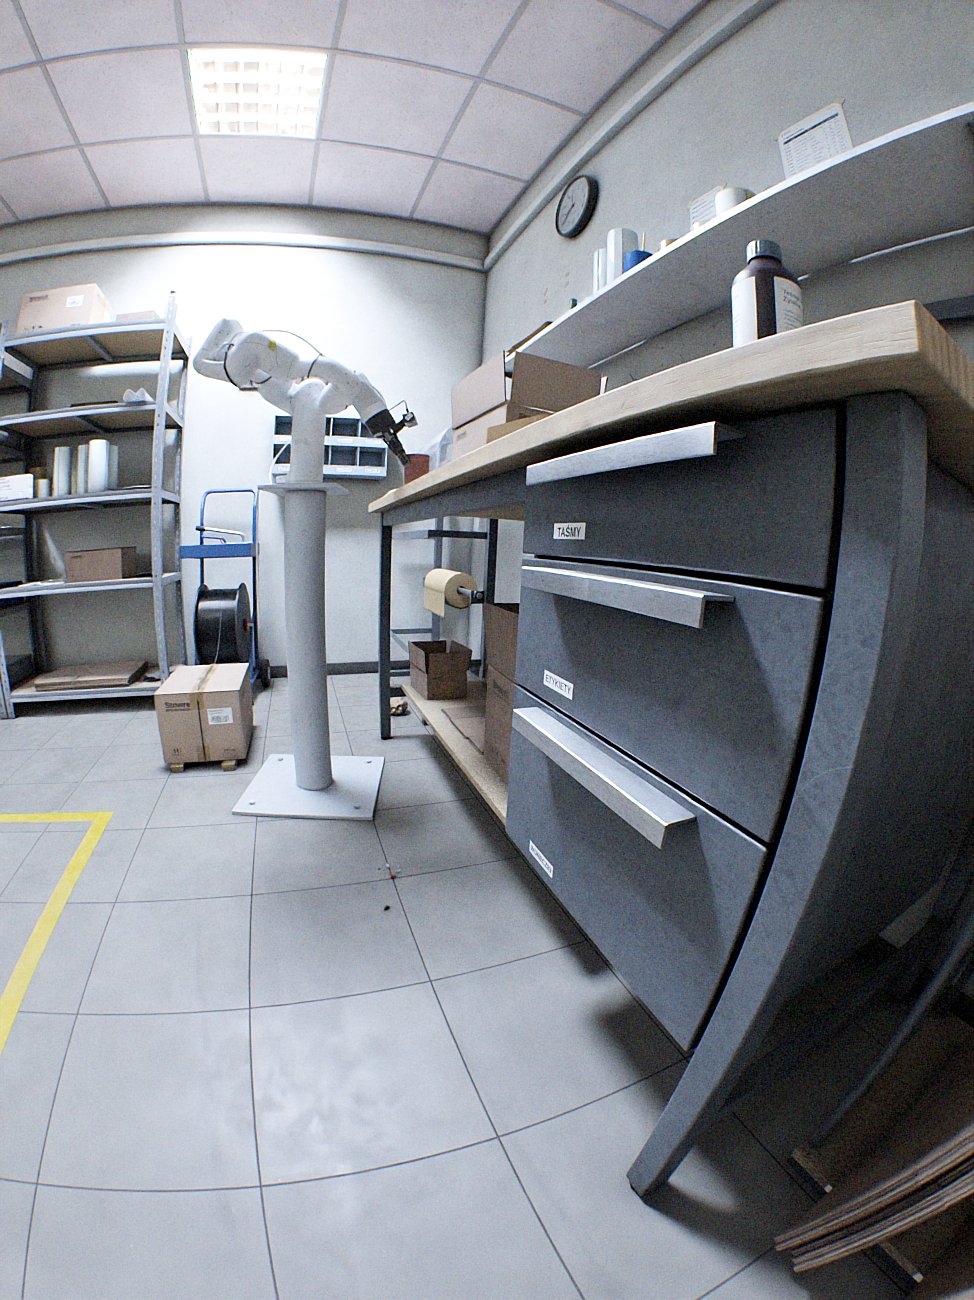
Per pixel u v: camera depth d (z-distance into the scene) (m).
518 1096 0.590
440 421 2.673
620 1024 0.725
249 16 0.662
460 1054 0.663
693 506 0.370
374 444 2.428
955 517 0.332
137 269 1.770
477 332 2.591
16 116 0.662
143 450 2.109
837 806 0.263
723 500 0.339
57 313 1.405
